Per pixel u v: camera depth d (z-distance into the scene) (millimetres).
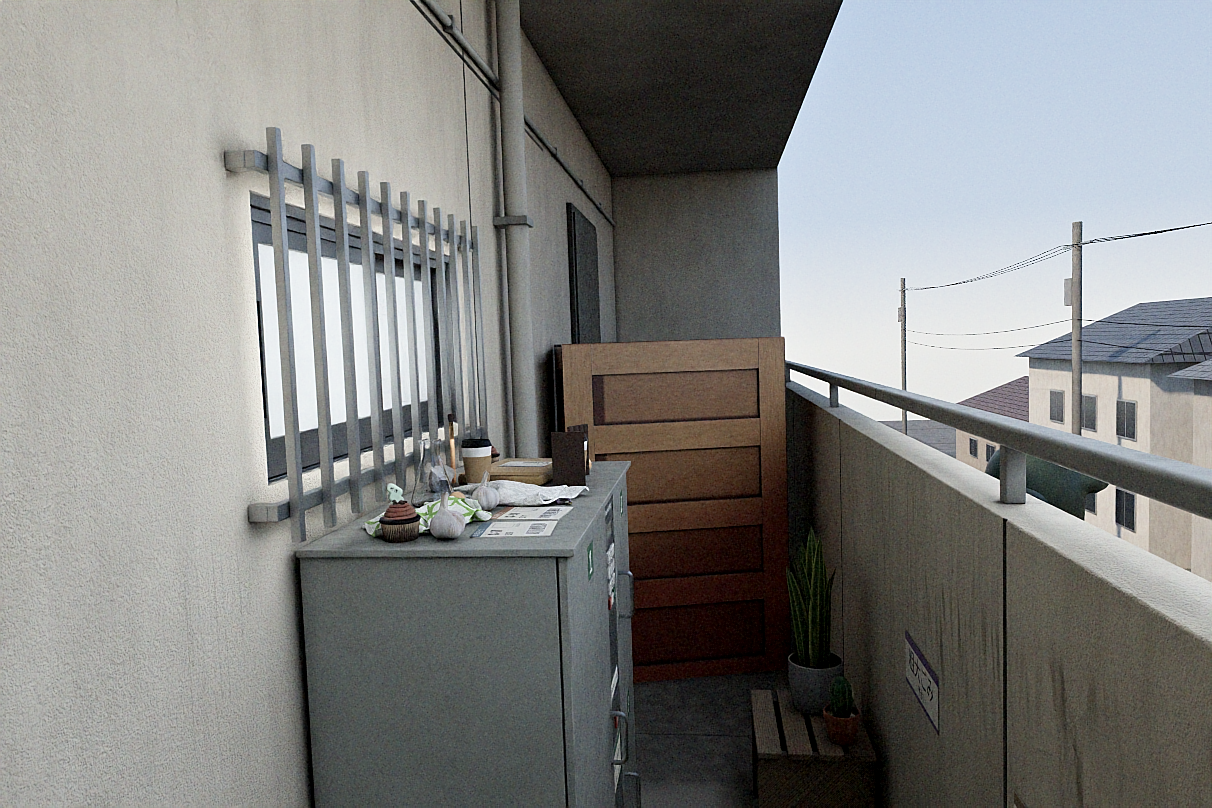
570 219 4017
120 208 954
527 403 2666
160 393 1015
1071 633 964
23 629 805
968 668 1364
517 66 2600
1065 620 979
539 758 1287
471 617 1283
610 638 1741
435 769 1309
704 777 2517
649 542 3224
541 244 3382
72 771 861
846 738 2075
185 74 1081
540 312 3325
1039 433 1122
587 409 3142
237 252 1189
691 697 3085
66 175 875
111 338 934
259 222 1295
